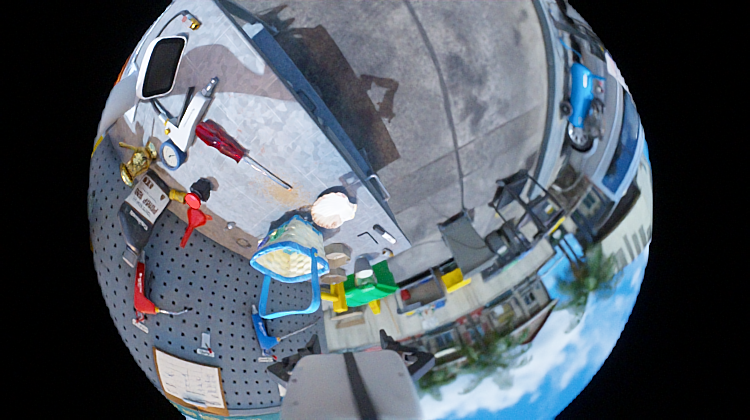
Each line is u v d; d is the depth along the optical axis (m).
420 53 0.757
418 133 1.210
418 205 1.854
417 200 1.783
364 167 0.986
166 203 0.190
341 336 4.053
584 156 1.174
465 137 1.316
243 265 0.436
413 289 4.037
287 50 0.595
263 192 0.314
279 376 0.076
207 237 0.348
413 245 2.560
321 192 0.356
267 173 0.287
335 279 0.688
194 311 0.195
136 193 0.097
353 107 0.970
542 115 1.209
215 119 0.178
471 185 1.843
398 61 0.789
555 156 1.699
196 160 0.207
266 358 0.289
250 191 0.302
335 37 0.613
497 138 1.384
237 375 0.171
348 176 0.344
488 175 1.791
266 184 0.302
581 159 1.283
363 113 1.015
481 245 1.748
